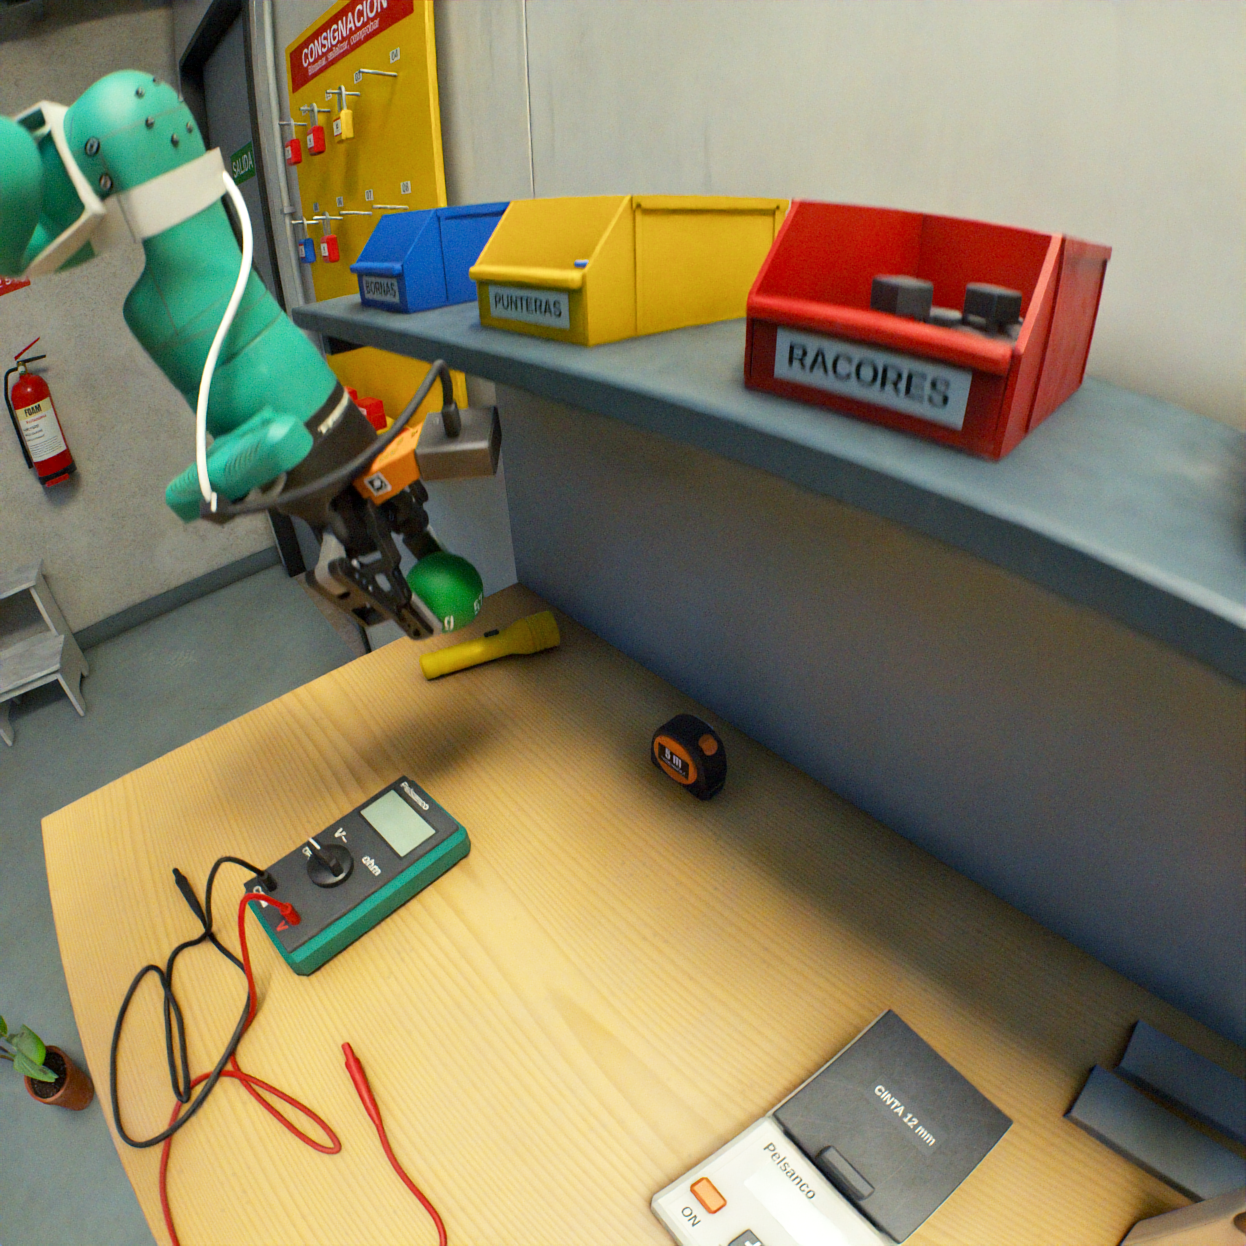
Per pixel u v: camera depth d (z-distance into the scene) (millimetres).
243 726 672
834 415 224
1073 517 160
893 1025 356
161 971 419
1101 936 409
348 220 882
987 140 297
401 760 637
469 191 676
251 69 1015
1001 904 477
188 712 1939
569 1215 306
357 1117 352
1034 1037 376
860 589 481
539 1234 294
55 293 1642
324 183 898
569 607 827
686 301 343
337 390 326
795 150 390
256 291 275
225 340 266
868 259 277
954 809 488
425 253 421
